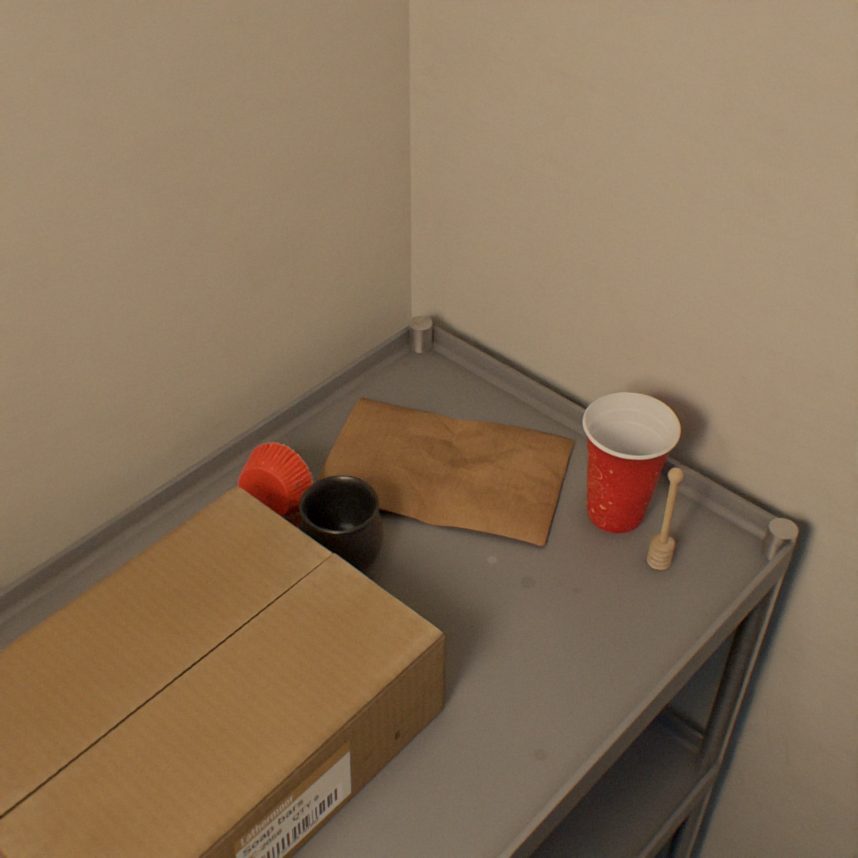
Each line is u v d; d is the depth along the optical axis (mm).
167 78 862
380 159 1093
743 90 835
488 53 987
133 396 995
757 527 997
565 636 915
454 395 1130
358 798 810
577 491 1034
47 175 823
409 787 816
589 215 1002
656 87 886
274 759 721
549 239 1052
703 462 1063
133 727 737
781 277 897
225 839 689
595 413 964
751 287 922
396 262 1191
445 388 1138
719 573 965
